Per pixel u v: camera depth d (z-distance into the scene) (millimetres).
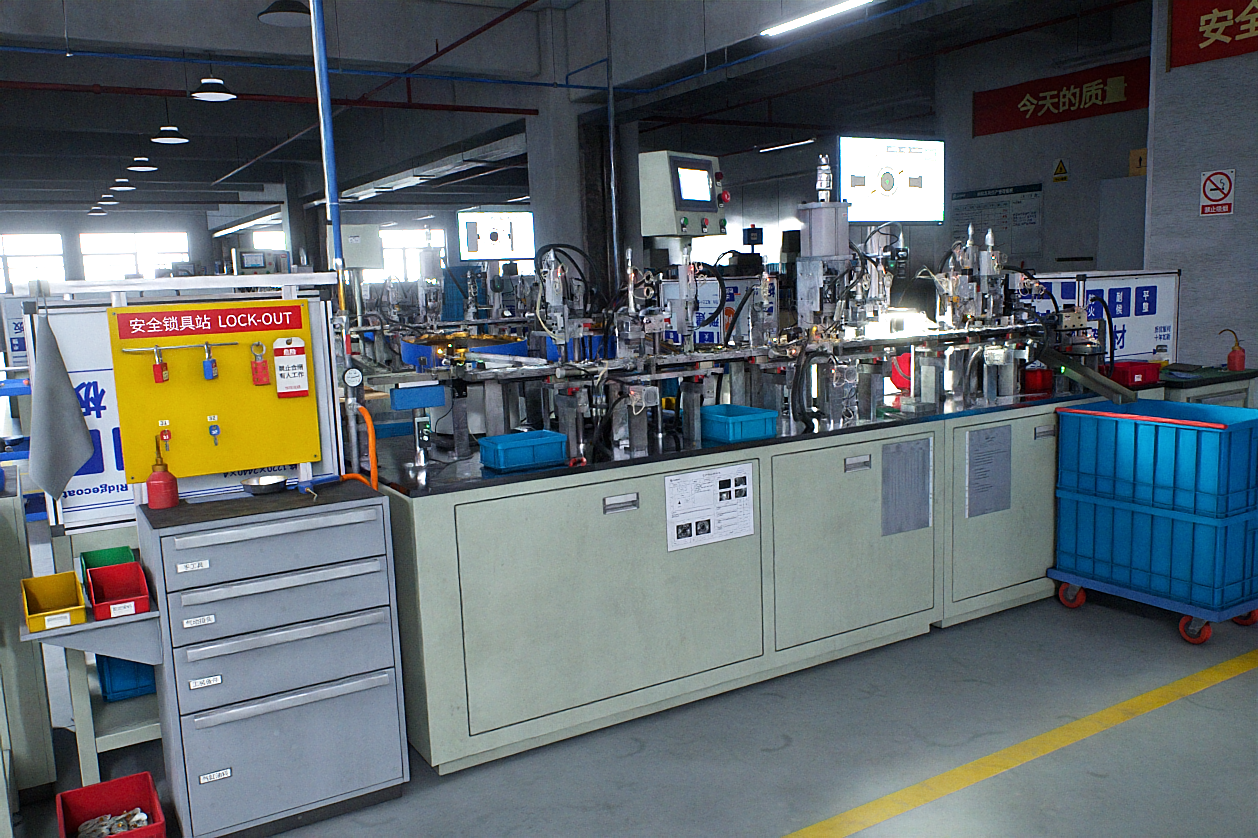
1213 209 6126
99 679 2970
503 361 3024
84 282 2366
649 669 2935
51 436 2303
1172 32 6219
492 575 2648
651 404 2866
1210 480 3253
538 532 2704
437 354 3085
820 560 3231
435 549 2560
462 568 2603
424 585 2555
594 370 2872
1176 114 6260
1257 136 5873
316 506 2377
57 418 2321
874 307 3552
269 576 2334
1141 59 10231
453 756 2645
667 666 2967
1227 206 6054
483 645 2656
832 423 3306
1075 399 3797
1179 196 6299
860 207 3798
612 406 2796
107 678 2814
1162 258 6434
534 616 2725
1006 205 11808
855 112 11259
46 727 2615
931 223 3995
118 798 2502
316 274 2633
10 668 2559
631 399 2908
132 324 2418
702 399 3301
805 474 3161
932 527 3479
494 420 2876
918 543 3452
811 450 3167
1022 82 11455
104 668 2808
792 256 12767
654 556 2903
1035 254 11547
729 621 3068
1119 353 4582
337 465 2848
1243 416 3535
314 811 2477
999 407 3584
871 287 3974
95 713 2759
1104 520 3592
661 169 3229
